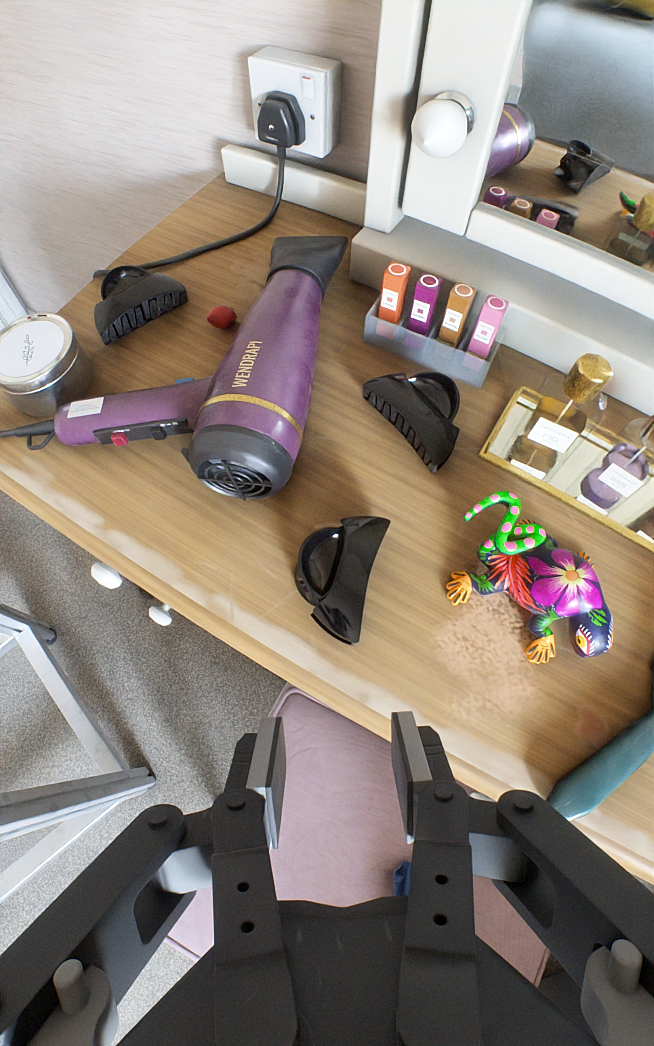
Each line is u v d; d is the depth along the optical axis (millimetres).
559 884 93
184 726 1018
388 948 80
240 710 1034
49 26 527
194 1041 66
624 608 361
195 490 399
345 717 612
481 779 315
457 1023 61
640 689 337
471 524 389
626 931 78
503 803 114
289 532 385
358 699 336
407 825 128
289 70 416
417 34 300
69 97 611
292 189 534
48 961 77
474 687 339
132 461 409
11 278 1224
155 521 388
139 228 790
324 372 448
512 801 112
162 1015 70
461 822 109
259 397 344
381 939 82
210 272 503
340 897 523
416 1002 64
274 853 541
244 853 97
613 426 429
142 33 483
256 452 333
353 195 503
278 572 372
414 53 311
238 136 547
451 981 67
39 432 406
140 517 389
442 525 388
